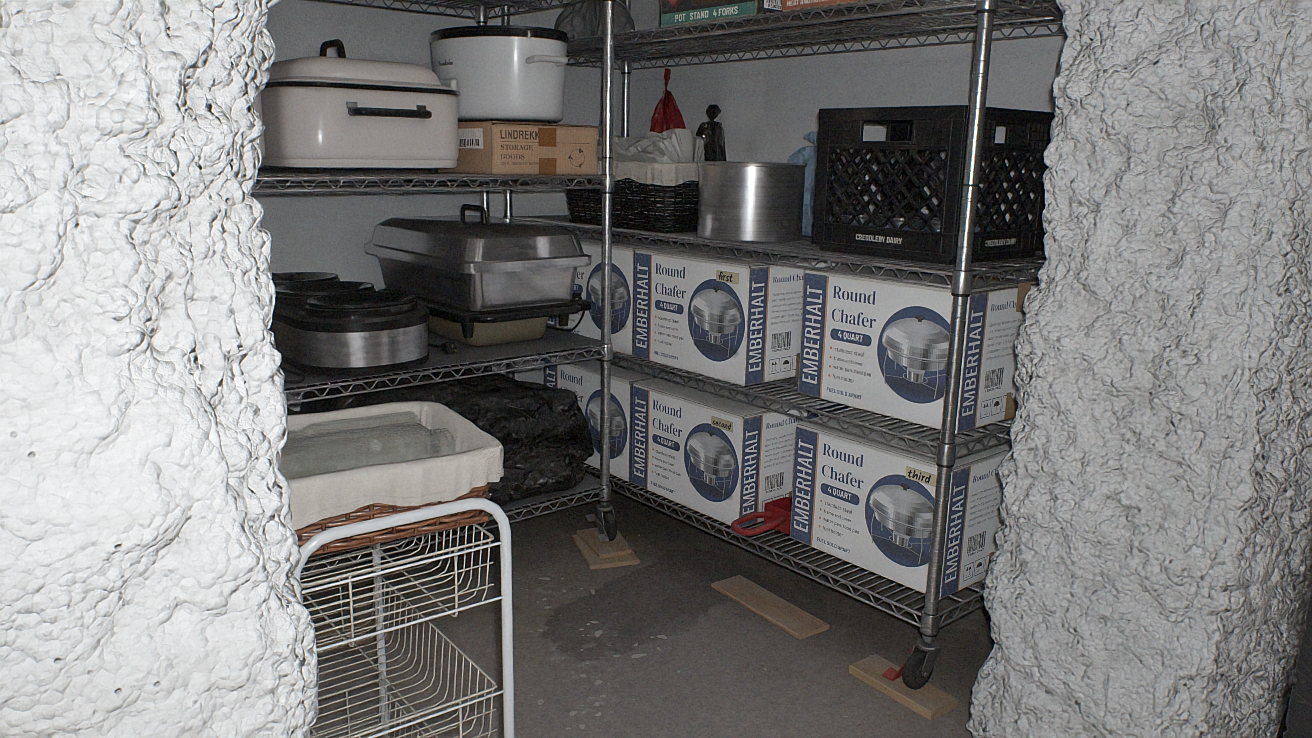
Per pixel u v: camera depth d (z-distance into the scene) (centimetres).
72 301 58.3
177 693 65.0
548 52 217.2
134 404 61.5
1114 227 131.1
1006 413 188.2
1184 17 120.0
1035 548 142.3
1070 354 135.7
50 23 54.8
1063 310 136.5
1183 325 123.6
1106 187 130.7
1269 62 112.2
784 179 208.0
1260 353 119.2
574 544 250.9
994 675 152.2
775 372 216.8
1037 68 201.4
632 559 239.6
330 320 191.8
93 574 60.1
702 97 279.4
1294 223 116.6
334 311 193.7
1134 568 132.0
